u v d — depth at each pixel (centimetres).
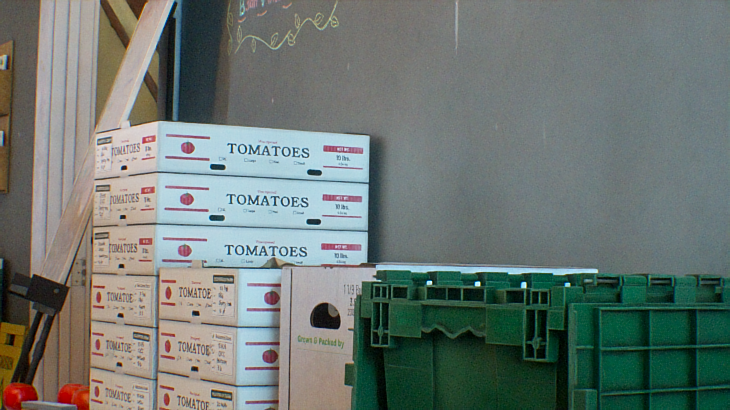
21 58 522.1
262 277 246.4
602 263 240.6
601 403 147.7
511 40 265.0
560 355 150.2
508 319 154.7
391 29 301.2
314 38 329.7
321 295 226.5
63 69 491.8
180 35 395.3
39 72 496.1
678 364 153.9
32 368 356.7
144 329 280.5
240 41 362.9
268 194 289.6
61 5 491.9
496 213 267.0
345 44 317.4
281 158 291.1
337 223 297.2
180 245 279.9
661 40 229.8
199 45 384.5
